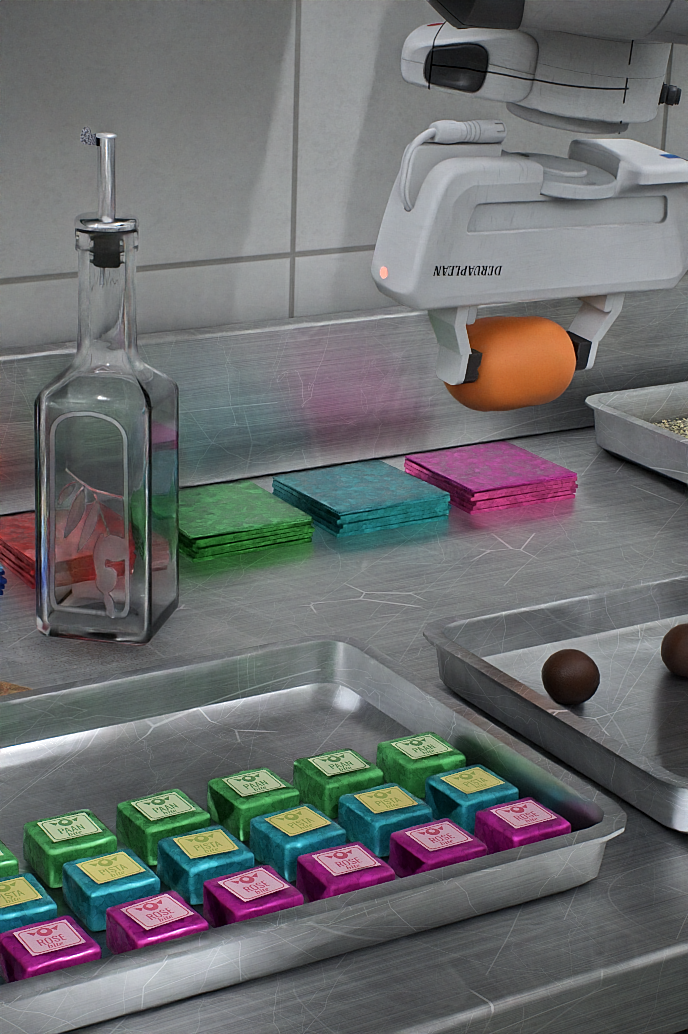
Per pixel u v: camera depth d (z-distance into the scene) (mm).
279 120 1342
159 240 1323
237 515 1263
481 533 1296
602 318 1153
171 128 1304
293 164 1356
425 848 860
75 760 969
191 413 1345
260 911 812
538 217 1080
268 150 1344
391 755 945
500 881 845
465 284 1062
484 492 1329
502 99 1049
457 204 1037
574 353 1134
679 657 1074
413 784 936
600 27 950
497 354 1107
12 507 1299
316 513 1301
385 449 1432
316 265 1387
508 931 842
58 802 928
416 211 1038
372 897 804
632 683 1073
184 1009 781
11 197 1263
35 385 1283
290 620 1151
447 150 1038
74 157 1277
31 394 1284
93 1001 758
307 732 1005
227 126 1324
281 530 1258
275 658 1033
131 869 835
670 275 1157
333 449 1410
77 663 1085
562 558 1258
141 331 1335
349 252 1398
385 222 1054
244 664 1025
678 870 895
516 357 1107
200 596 1181
